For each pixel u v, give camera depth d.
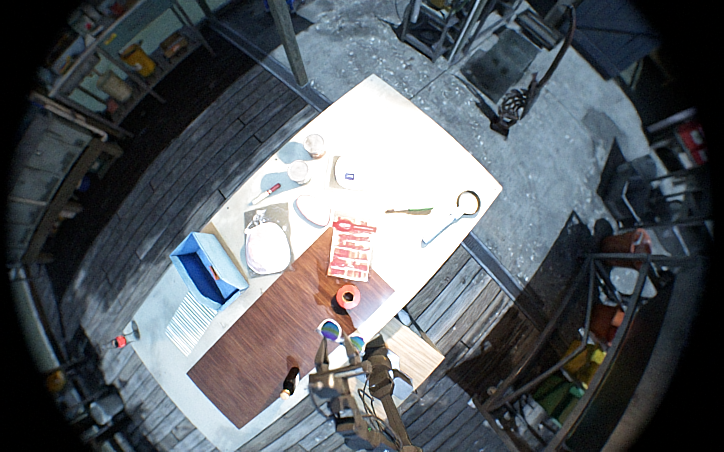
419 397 1.446
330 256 0.753
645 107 1.955
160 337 0.693
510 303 1.557
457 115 1.787
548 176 1.723
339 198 0.785
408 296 0.739
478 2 1.192
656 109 1.970
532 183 1.708
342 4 2.003
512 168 1.724
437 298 1.564
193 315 0.711
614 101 1.923
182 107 1.791
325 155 0.808
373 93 0.851
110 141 1.740
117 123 1.510
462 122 1.777
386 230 0.771
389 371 0.759
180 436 1.323
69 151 1.197
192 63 1.876
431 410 1.427
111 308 1.485
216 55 1.886
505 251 1.619
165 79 1.850
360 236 0.762
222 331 0.708
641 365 0.698
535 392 1.438
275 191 0.786
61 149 1.124
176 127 1.753
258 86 1.815
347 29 1.931
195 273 0.686
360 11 1.983
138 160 1.704
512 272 1.594
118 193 1.653
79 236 1.578
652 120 1.925
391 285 0.744
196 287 0.642
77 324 1.434
